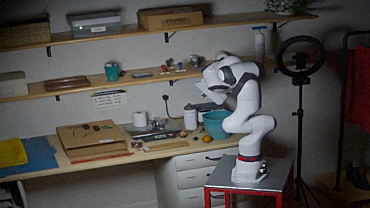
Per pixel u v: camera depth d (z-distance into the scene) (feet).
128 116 12.493
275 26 12.190
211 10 11.693
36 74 11.516
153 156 10.886
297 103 13.351
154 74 11.466
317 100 13.442
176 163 11.129
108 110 12.308
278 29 12.268
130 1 11.199
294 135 13.792
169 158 11.455
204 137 11.164
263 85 12.892
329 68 13.073
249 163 9.916
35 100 11.795
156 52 11.892
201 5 11.587
